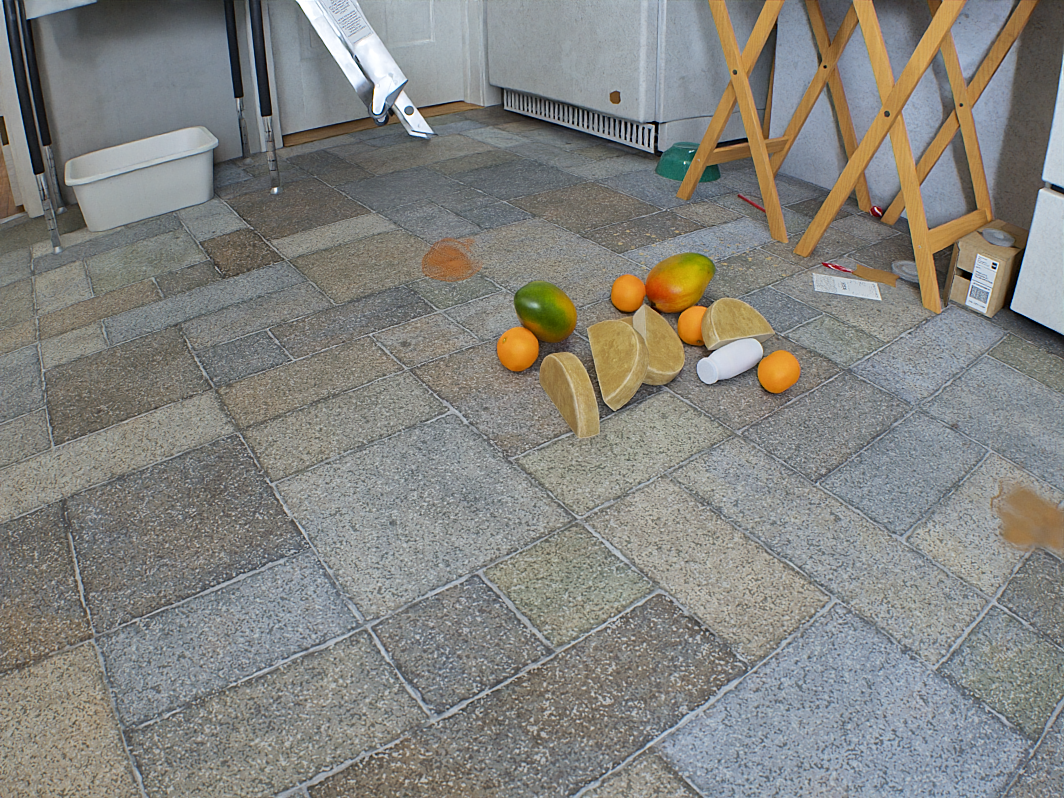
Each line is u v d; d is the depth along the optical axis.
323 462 0.890
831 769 0.528
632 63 1.783
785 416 0.952
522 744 0.571
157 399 1.011
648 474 0.863
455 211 1.615
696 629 0.669
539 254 1.404
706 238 1.470
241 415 0.975
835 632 0.652
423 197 1.703
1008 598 0.660
